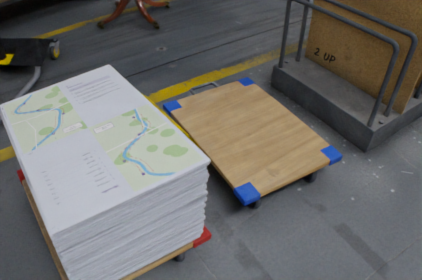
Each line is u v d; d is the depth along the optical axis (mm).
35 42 1742
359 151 1086
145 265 788
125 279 774
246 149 1013
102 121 793
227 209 1013
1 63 1733
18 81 1763
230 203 1027
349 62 1185
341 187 994
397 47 841
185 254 927
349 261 815
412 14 891
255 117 1113
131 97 847
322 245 867
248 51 1673
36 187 671
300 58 1387
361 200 944
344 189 986
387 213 892
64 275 801
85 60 1822
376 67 1079
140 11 2035
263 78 1483
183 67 1636
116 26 2097
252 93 1211
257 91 1216
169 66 1659
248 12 2028
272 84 1424
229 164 980
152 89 1533
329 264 823
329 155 941
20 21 2419
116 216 630
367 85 1143
